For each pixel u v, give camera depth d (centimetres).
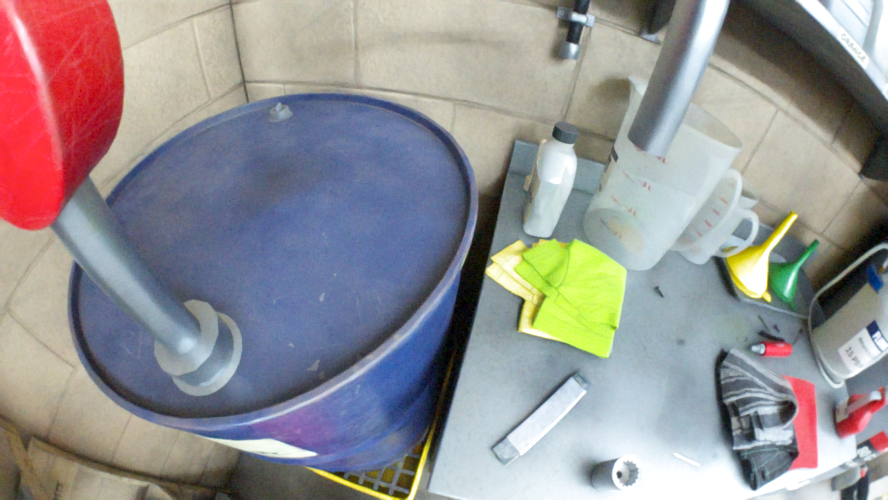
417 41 47.9
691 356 35.2
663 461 25.3
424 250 30.3
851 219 37.3
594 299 38.0
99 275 9.5
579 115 50.5
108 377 15.1
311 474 83.9
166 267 24.5
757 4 21.1
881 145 21.8
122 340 18.0
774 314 40.9
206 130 44.8
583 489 23.9
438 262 29.5
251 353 20.8
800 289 46.3
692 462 24.4
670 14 28.6
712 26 8.7
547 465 25.9
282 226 30.3
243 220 30.3
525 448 26.7
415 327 22.9
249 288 24.8
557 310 37.5
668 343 36.7
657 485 23.3
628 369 33.9
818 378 29.8
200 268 25.2
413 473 79.6
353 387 21.9
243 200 32.4
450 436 27.7
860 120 23.9
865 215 34.0
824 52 17.4
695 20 8.9
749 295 43.3
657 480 23.8
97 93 5.8
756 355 34.8
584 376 32.8
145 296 12.5
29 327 16.0
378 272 27.9
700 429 27.5
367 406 27.2
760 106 36.0
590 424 29.1
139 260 12.3
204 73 47.9
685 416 29.1
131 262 11.4
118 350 17.2
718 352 35.5
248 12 46.9
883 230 31.6
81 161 6.2
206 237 28.0
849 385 29.1
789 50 26.5
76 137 5.3
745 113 38.3
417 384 37.2
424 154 42.3
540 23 41.2
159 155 38.3
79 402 24.6
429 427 89.7
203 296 23.3
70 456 16.8
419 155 42.0
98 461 24.7
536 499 23.4
